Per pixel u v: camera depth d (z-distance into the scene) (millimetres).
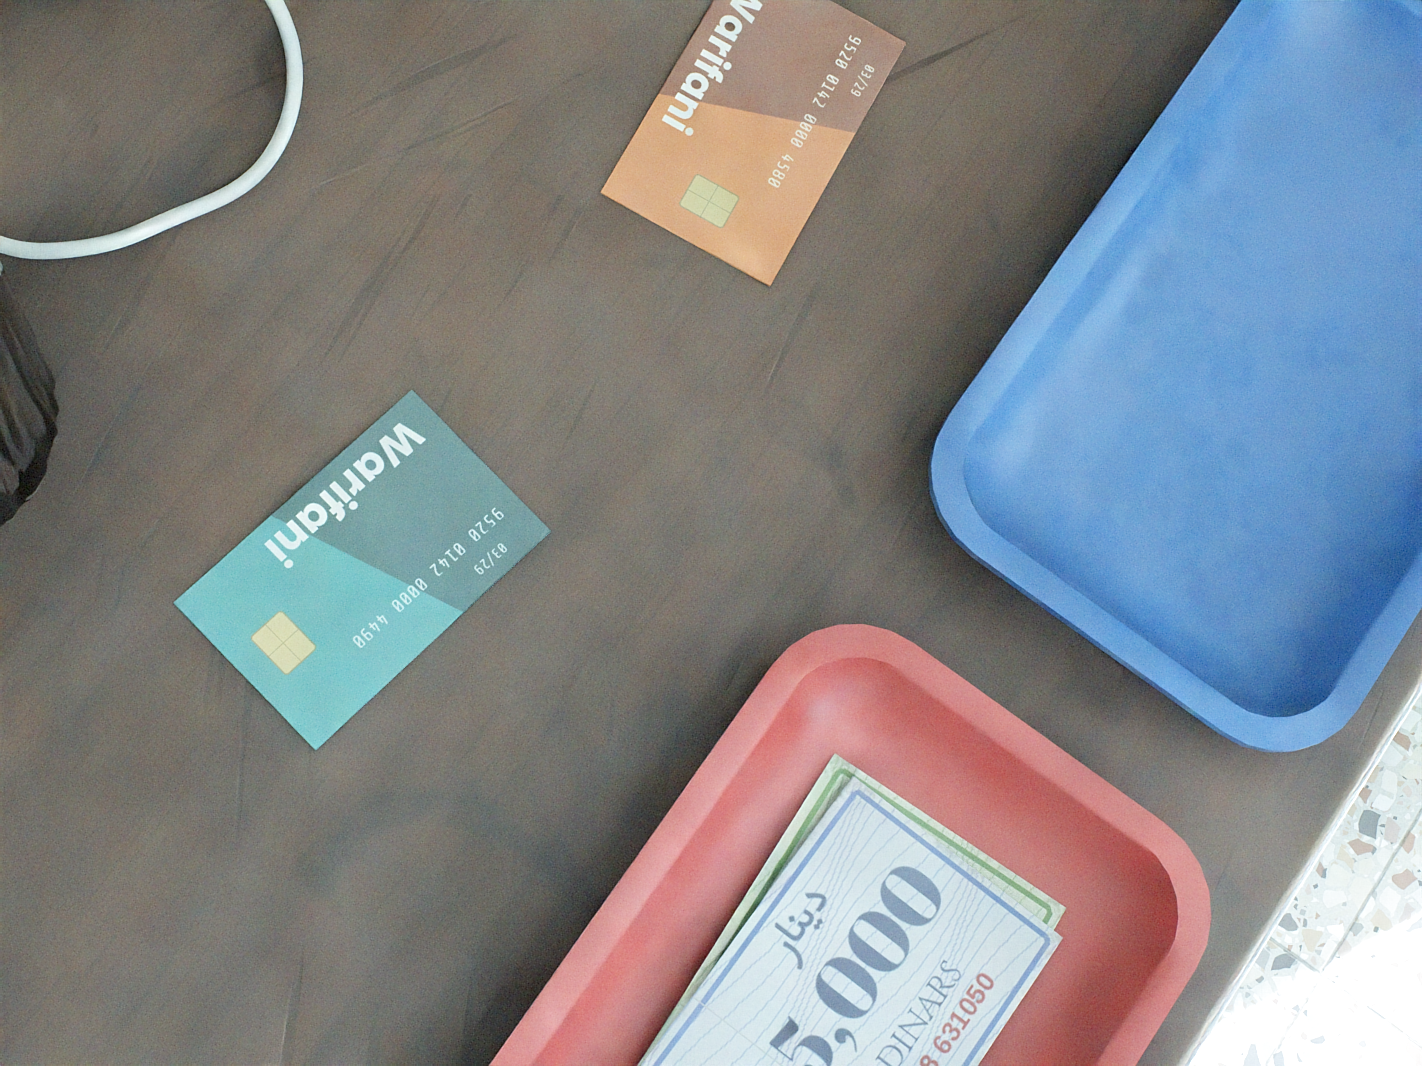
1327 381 712
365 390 676
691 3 715
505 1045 621
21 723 644
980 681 682
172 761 647
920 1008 650
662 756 665
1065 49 728
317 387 675
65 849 638
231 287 678
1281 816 685
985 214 713
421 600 665
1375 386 714
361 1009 640
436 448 675
